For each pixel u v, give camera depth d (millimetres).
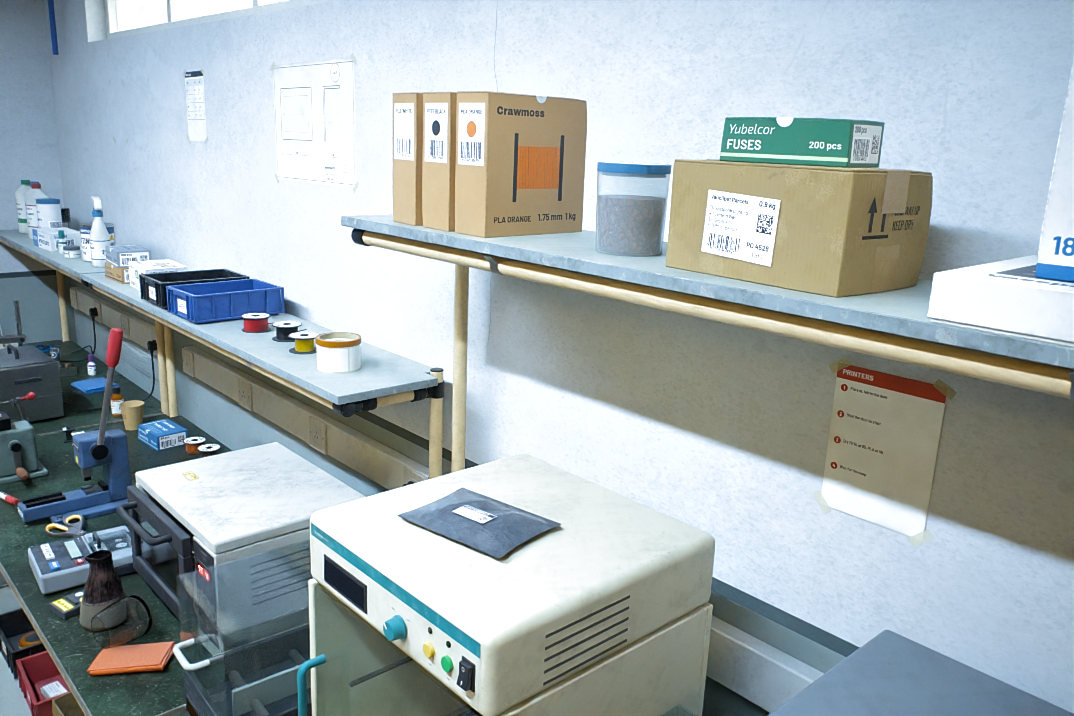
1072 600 1003
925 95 1048
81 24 3407
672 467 1431
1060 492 997
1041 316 706
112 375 2197
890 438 1139
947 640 1121
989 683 903
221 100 2542
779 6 1175
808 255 898
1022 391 1012
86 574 1901
